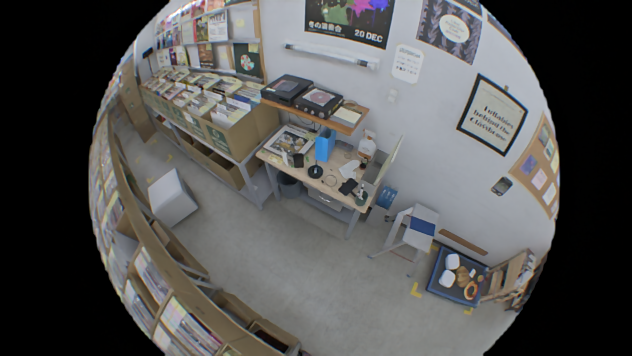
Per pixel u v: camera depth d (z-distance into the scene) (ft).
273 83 3.996
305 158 4.845
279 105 3.910
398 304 5.091
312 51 3.395
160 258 2.664
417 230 4.562
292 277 5.545
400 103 3.586
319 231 6.423
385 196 5.514
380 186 5.736
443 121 3.311
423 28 2.237
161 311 1.751
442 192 4.560
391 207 6.171
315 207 6.902
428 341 4.216
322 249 6.089
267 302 5.047
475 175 3.629
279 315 4.849
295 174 4.612
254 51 4.137
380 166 4.821
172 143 8.478
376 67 3.188
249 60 4.410
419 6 1.946
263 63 4.452
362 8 2.469
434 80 2.850
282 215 6.679
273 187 6.214
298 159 4.468
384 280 5.550
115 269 1.769
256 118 4.512
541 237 2.779
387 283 5.493
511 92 1.948
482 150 3.147
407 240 4.433
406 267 5.771
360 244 6.215
